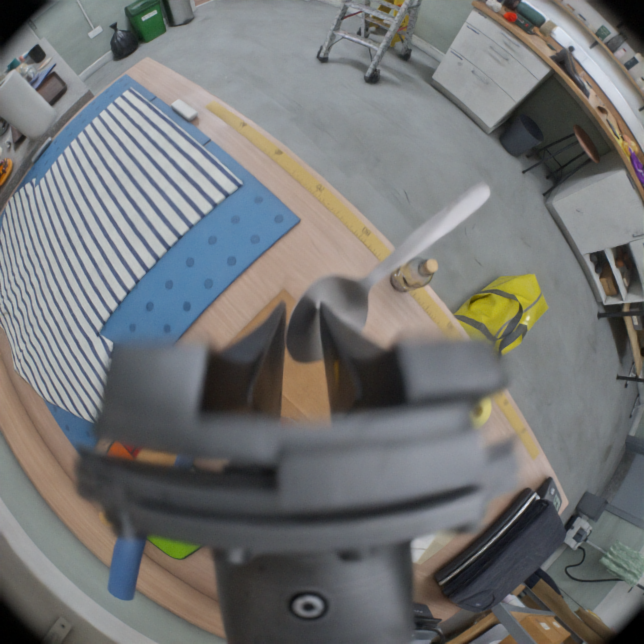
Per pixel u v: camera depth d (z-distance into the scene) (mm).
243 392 57
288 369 364
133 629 145
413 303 390
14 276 293
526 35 541
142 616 187
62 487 275
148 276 343
